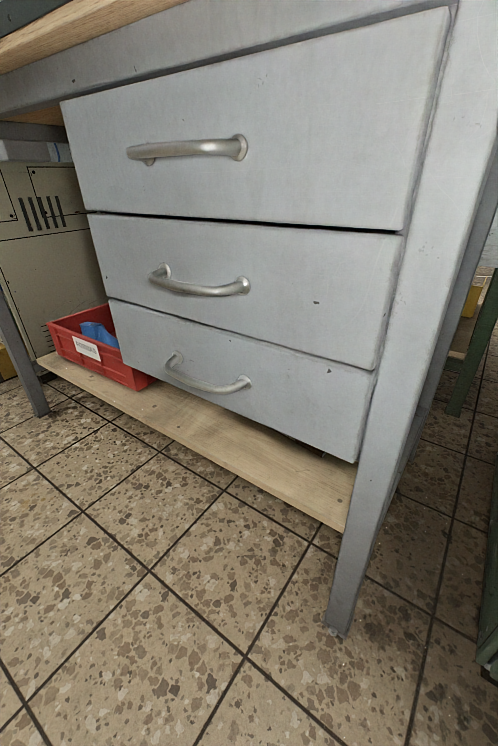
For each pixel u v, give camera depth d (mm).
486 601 556
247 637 590
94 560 715
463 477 887
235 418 790
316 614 619
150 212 409
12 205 1062
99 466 947
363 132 246
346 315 317
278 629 600
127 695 527
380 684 533
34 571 697
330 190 277
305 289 330
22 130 882
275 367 399
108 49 354
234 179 324
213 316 423
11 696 529
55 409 1185
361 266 289
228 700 520
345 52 232
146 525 784
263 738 484
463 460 939
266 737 485
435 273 263
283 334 370
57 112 760
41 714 511
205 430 755
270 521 786
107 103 375
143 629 604
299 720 499
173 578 679
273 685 534
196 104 313
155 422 783
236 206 335
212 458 694
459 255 249
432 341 287
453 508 806
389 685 531
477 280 2452
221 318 416
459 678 536
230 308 400
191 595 651
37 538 761
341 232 292
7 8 359
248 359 420
